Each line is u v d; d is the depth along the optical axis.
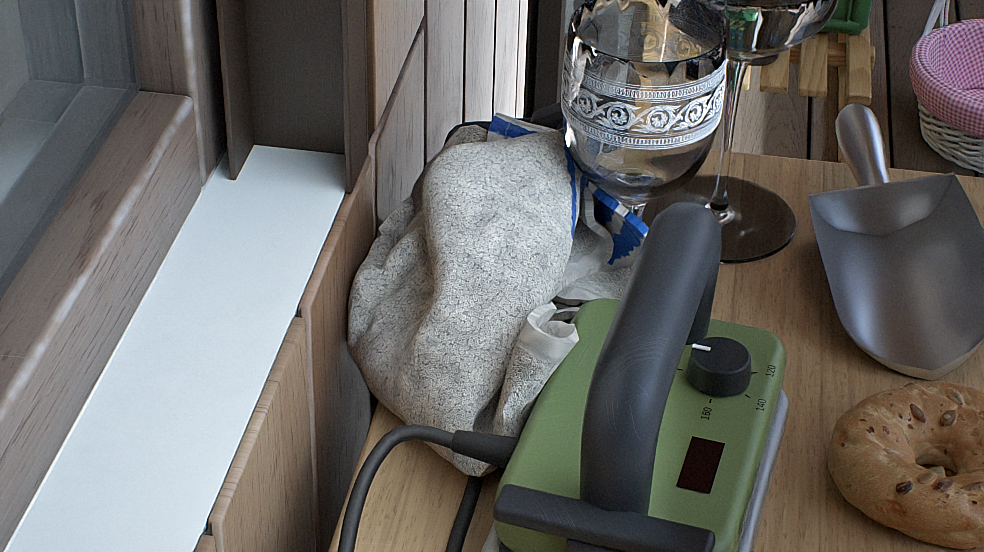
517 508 0.621
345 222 0.746
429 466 0.724
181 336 0.678
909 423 0.718
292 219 0.746
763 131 2.656
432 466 0.724
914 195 0.850
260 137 0.791
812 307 0.820
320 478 0.755
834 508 0.709
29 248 0.630
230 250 0.726
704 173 0.914
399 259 0.758
